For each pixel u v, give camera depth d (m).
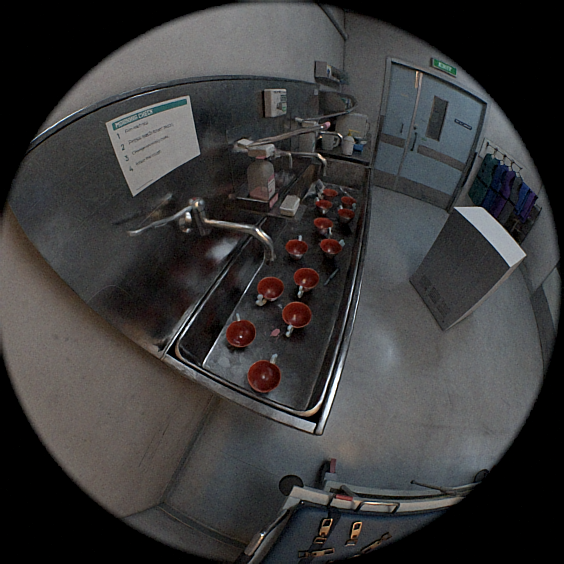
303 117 0.943
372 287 1.751
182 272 0.515
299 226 1.185
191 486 0.825
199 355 0.671
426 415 1.045
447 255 1.275
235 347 0.747
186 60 0.285
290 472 0.919
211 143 0.439
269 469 0.933
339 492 0.695
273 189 0.638
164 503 0.693
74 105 0.140
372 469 0.880
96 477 0.295
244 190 0.669
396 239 2.168
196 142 0.392
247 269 0.864
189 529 0.533
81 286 0.251
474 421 0.908
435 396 1.118
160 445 0.675
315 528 0.293
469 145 1.737
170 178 0.371
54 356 0.248
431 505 0.291
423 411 1.068
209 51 0.317
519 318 1.384
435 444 0.894
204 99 0.344
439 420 0.999
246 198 0.632
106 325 0.387
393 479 0.805
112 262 0.306
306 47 0.740
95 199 0.234
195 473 0.888
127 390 0.478
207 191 0.502
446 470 0.733
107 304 0.314
